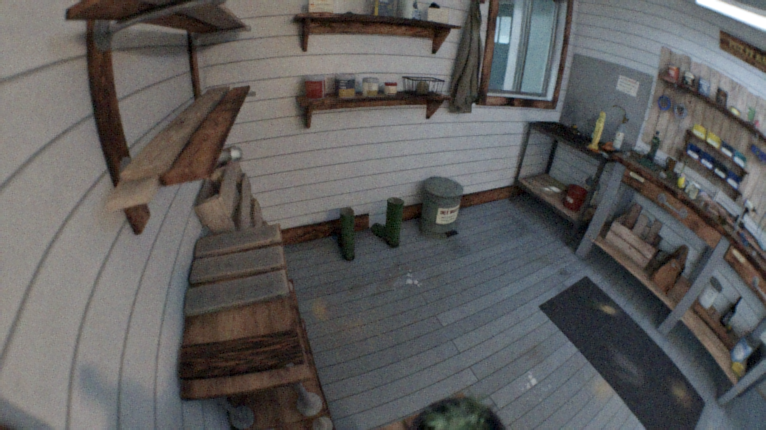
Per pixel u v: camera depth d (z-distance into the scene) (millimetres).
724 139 878
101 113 303
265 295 668
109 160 346
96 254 288
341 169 1788
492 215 2360
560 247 1996
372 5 1229
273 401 680
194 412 439
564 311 1450
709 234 853
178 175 358
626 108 1689
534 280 1694
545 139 2462
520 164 2383
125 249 389
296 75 1372
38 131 142
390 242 1942
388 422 957
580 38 1895
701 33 776
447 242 2022
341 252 1879
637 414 767
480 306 1519
